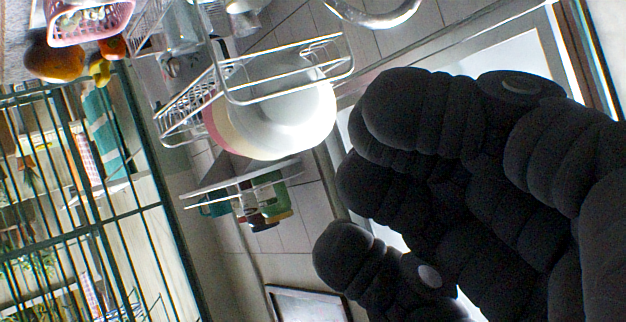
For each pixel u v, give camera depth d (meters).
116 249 4.831
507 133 0.086
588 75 4.000
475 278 0.115
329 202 1.626
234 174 2.142
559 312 0.083
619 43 3.051
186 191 2.555
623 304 0.054
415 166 0.110
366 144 0.110
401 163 0.110
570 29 4.013
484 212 0.104
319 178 1.631
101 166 3.044
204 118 1.369
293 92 1.200
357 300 0.132
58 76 1.578
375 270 0.128
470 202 0.107
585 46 0.977
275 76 1.145
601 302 0.057
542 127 0.081
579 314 0.079
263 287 2.265
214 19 1.646
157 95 1.932
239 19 1.436
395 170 0.114
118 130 3.117
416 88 0.089
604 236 0.064
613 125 0.078
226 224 2.382
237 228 2.246
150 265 3.893
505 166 0.086
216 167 2.118
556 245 0.095
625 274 0.057
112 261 2.531
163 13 1.251
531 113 0.083
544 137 0.081
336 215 1.630
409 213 0.122
